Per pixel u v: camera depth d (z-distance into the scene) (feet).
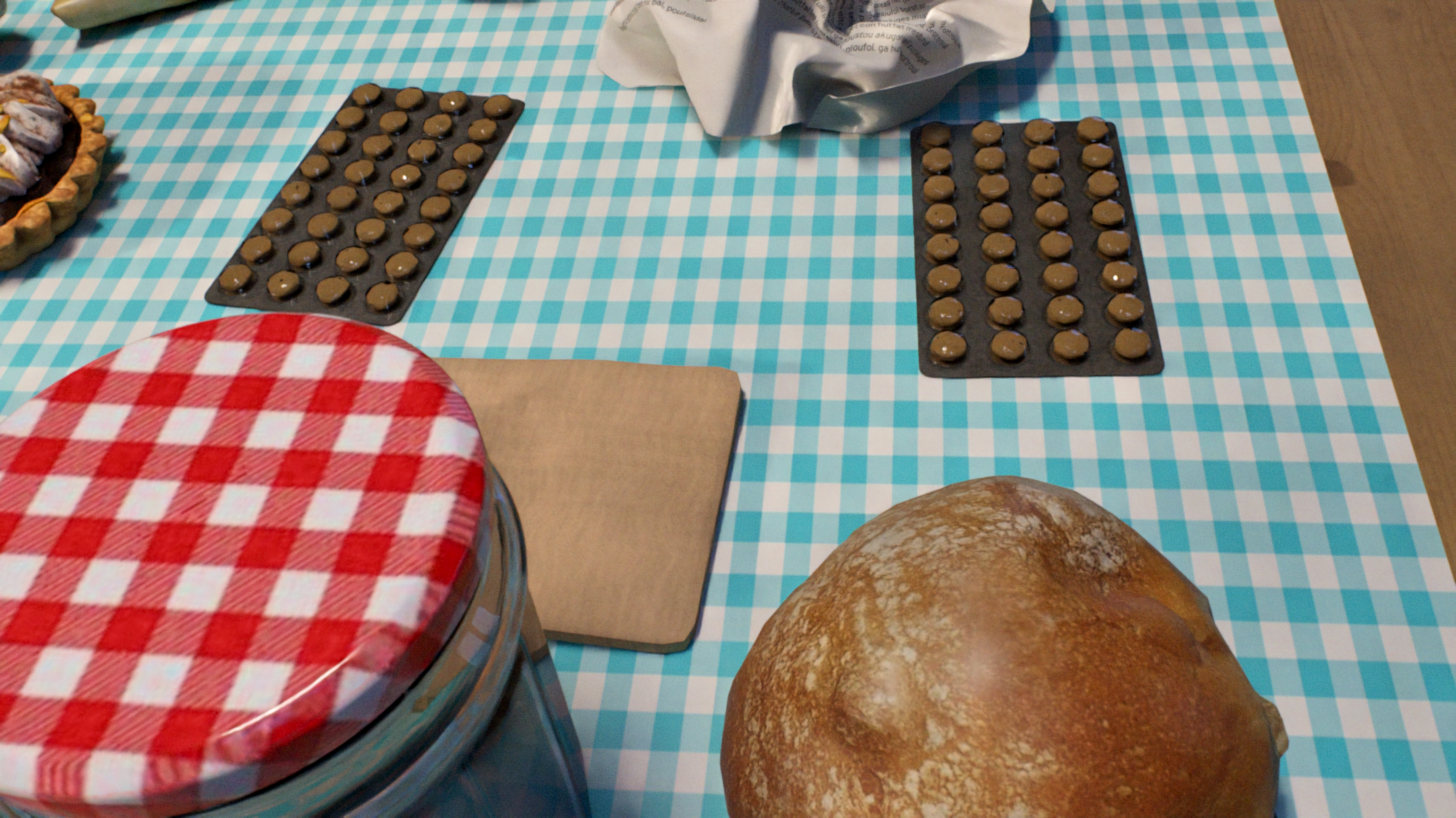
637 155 1.382
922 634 0.748
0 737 0.551
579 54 1.514
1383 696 0.918
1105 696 0.722
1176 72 1.408
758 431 1.120
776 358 1.174
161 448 0.654
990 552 0.772
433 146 1.394
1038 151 1.311
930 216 1.262
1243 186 1.280
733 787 0.807
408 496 0.622
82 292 1.303
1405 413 2.335
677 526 1.040
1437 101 2.901
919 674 0.736
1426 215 2.665
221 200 1.384
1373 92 2.938
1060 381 1.132
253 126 1.467
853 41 1.337
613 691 0.965
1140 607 0.781
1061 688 0.721
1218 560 1.001
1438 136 2.823
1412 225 2.649
